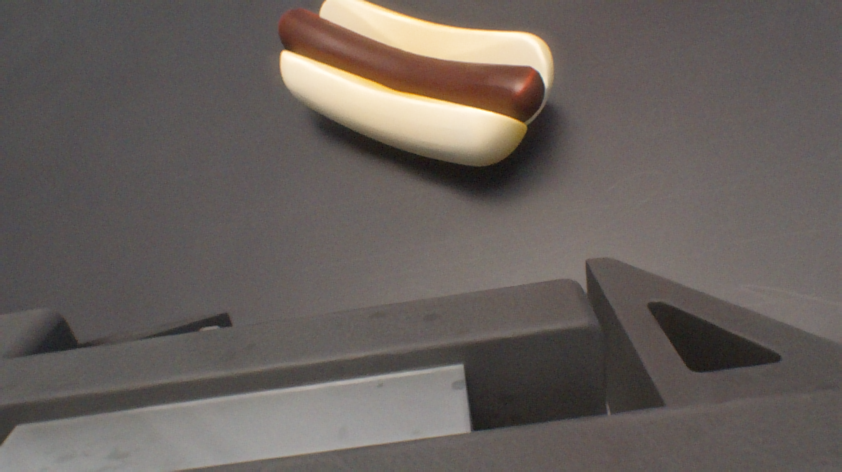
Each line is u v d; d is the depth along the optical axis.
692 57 0.271
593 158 0.261
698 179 0.241
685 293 0.093
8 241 0.359
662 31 0.284
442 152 0.251
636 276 0.099
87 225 0.343
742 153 0.241
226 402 0.051
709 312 0.087
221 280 0.292
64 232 0.347
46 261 0.339
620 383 0.095
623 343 0.089
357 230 0.282
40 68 0.448
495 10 0.326
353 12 0.293
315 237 0.287
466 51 0.262
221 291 0.289
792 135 0.238
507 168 0.273
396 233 0.274
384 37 0.288
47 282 0.330
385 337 0.051
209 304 0.287
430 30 0.273
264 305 0.277
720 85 0.259
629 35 0.289
